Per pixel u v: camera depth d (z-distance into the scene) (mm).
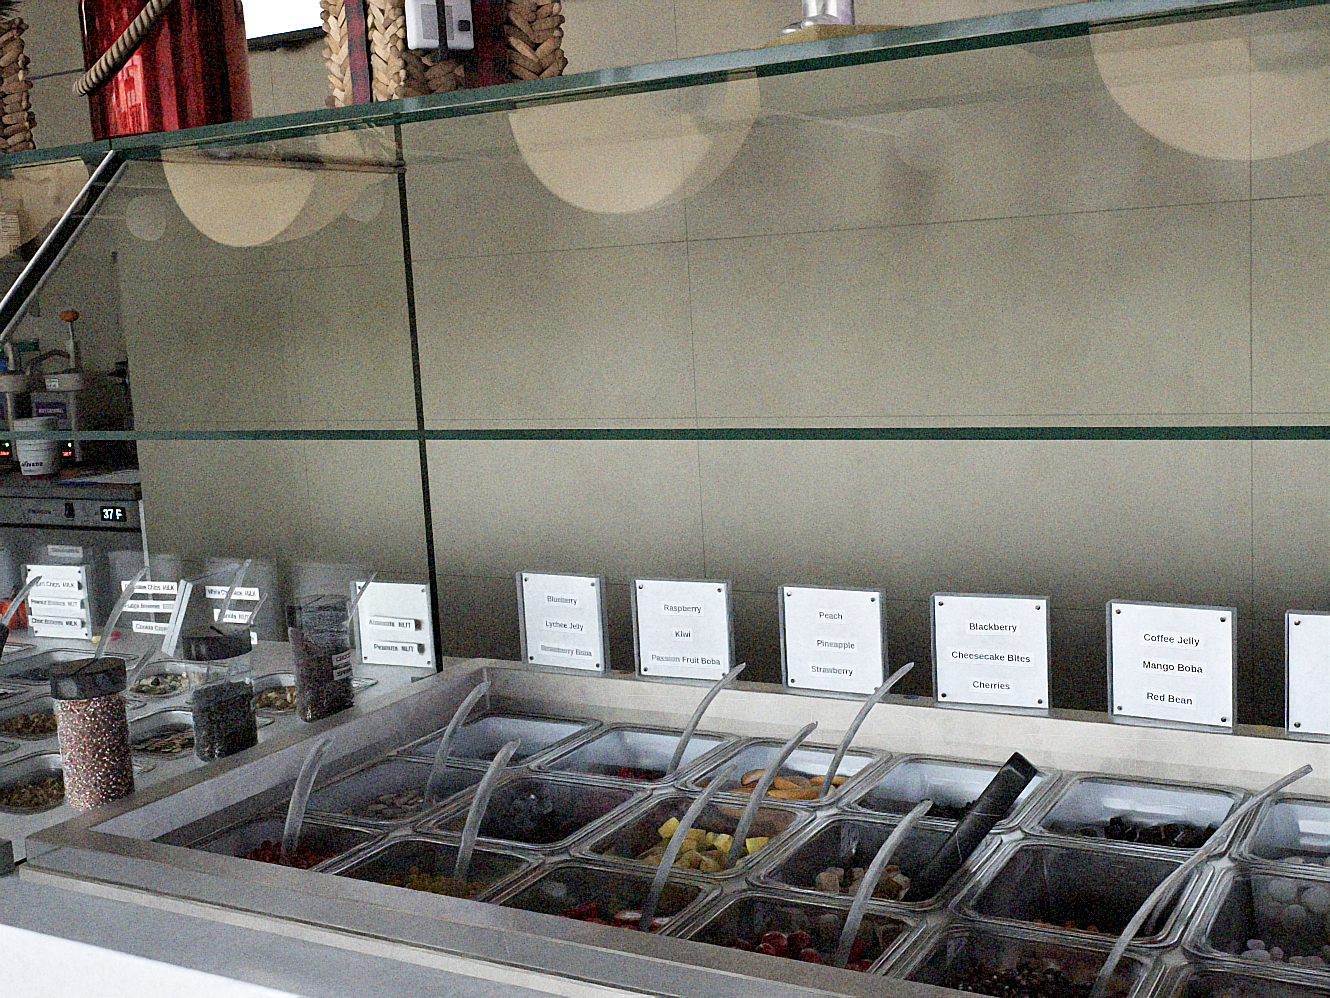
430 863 1421
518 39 1265
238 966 1063
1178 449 2499
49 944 1133
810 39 1065
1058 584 2630
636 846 1477
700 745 1587
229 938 1112
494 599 3233
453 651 3308
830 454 2804
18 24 1610
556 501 3118
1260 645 2481
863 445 2770
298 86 3291
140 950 1100
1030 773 1135
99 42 1390
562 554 3130
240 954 1083
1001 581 2679
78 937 1129
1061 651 2645
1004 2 2532
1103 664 2612
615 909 1274
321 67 3253
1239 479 2459
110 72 1389
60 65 4703
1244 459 2451
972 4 2558
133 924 1147
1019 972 1042
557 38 1280
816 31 1058
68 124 4723
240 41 1440
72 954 1121
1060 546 2619
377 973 1040
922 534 2739
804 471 2835
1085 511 2589
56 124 4749
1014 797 1140
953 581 2723
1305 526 2420
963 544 2704
